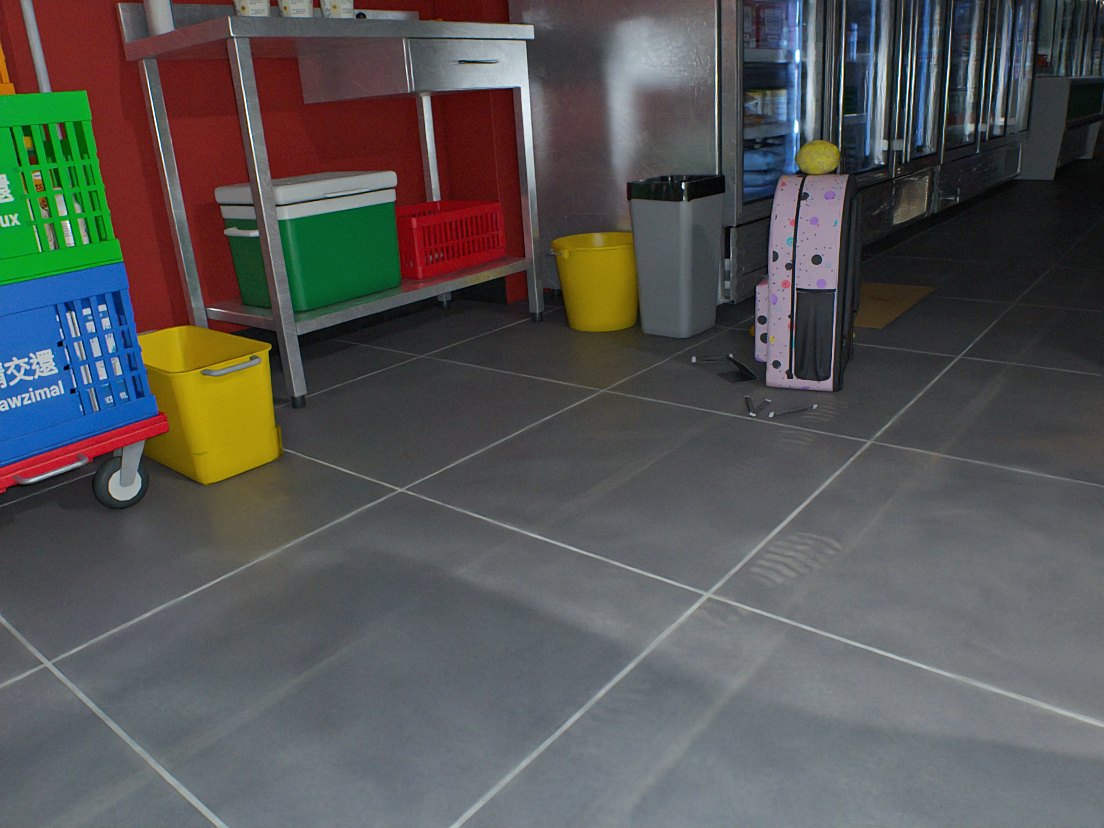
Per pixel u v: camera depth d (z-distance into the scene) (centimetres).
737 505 134.5
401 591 117.0
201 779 84.8
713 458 152.6
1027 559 113.0
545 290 297.8
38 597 121.3
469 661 101.0
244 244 204.9
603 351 222.7
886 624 101.8
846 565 115.3
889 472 141.9
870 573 112.9
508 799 80.0
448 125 275.7
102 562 130.4
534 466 154.7
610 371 205.9
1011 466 140.5
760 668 95.9
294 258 195.9
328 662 102.5
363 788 82.5
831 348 176.1
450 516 137.9
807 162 177.3
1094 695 86.8
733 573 115.8
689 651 99.9
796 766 81.3
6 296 122.8
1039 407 164.7
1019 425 156.9
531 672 98.2
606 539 127.1
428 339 247.2
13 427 126.8
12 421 126.5
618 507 136.8
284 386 212.8
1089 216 384.4
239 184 207.5
